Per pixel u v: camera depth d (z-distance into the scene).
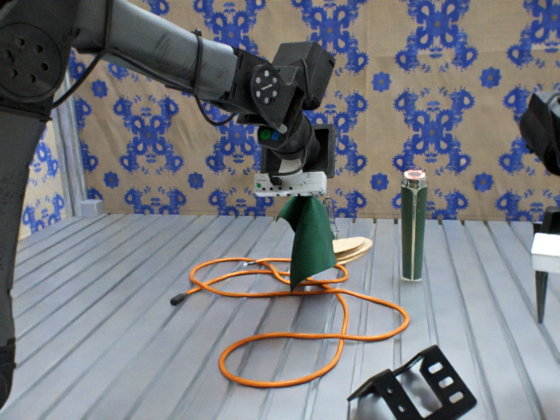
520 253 1.040
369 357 0.705
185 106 1.305
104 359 0.727
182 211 1.378
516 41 1.136
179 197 1.370
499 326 0.773
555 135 0.523
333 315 0.846
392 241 1.128
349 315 0.818
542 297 0.603
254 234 1.205
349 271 0.981
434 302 0.851
